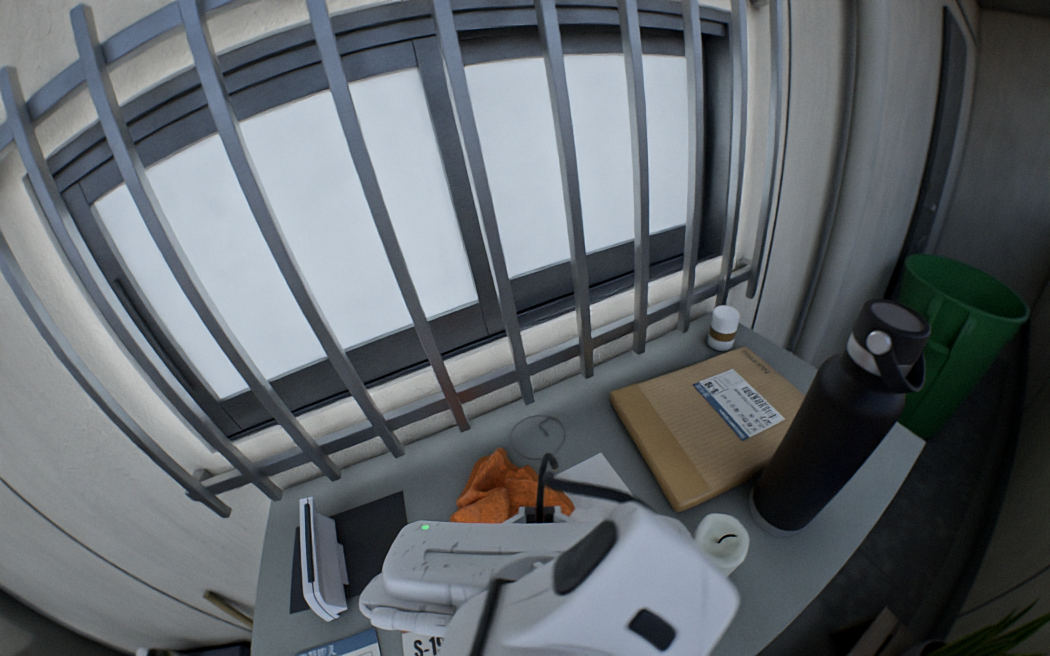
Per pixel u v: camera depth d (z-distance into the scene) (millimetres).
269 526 384
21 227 150
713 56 413
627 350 598
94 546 337
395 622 130
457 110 261
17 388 196
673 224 587
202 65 161
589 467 402
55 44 98
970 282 879
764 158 503
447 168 358
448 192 382
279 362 396
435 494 407
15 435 206
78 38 94
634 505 108
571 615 85
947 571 579
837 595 734
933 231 1548
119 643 482
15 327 177
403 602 145
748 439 353
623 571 91
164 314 301
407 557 169
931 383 908
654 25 339
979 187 1299
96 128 168
